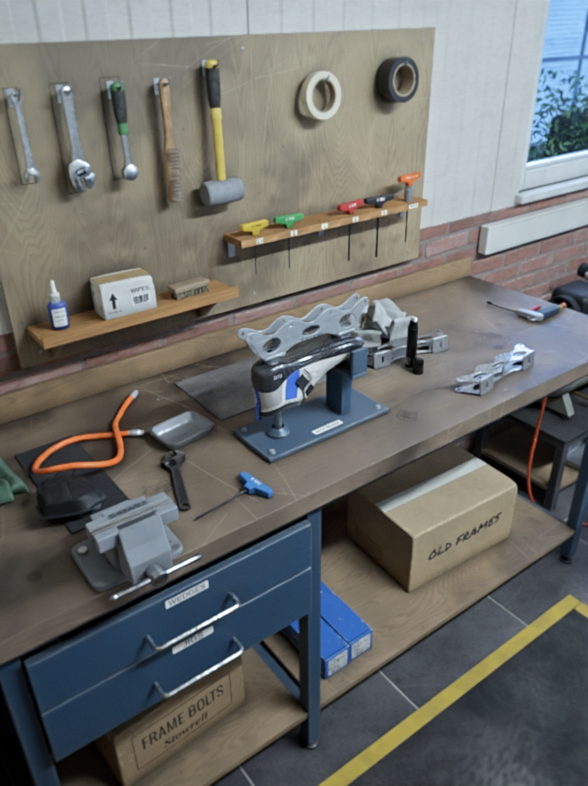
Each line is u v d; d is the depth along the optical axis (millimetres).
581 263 2936
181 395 1726
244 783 1766
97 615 1153
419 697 1979
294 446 1495
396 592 2122
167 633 1289
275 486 1390
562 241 2781
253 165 1739
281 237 1774
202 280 1699
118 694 1274
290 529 1407
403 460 1515
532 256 2702
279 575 1425
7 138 1375
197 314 1814
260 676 1861
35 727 1208
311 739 1819
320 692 1815
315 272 2005
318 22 1729
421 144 2058
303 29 1715
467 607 2086
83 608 1128
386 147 1981
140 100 1504
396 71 1895
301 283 1989
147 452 1505
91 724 1262
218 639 1387
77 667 1185
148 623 1248
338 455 1483
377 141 1952
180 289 1658
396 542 2093
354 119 1873
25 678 1152
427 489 2199
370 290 2190
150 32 1493
